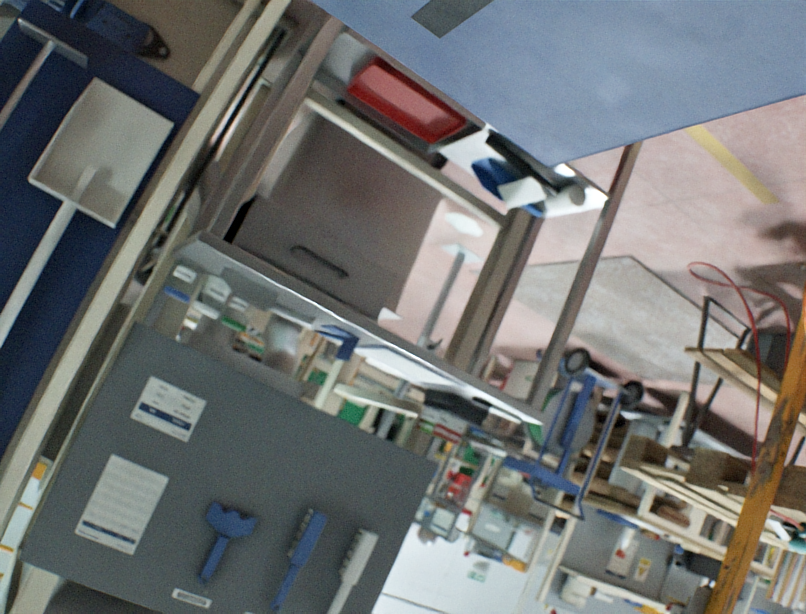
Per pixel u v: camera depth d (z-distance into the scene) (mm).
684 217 2254
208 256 1409
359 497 1840
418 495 1920
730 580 1879
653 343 3622
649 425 4544
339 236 2316
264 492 1724
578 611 4513
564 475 4611
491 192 1985
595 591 4388
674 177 2055
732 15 313
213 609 1652
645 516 4038
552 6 365
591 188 1797
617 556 4678
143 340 1605
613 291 3166
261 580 1711
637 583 4764
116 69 1588
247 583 1694
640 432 4539
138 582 1573
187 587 1626
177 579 1616
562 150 505
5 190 1471
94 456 1543
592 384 4504
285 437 1754
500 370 6190
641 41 360
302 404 1778
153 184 1963
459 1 393
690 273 2610
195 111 2022
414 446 1986
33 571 1514
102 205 1558
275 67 2489
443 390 1827
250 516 1685
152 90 1626
